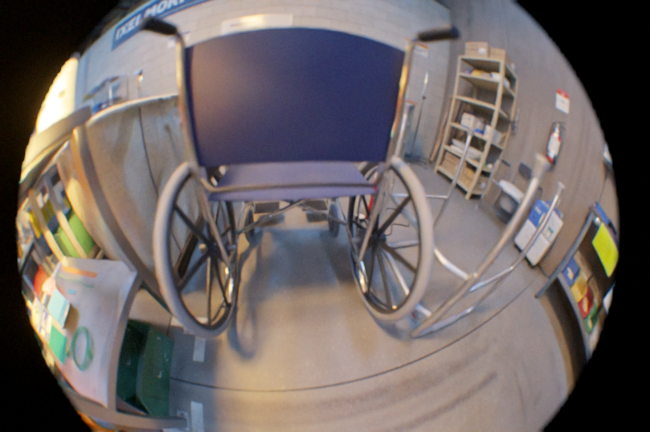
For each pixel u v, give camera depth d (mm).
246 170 611
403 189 1712
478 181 1649
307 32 208
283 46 224
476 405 317
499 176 1520
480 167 1476
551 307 535
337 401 455
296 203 693
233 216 822
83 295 211
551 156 620
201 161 367
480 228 1310
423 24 1243
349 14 1257
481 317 666
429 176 2142
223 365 514
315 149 384
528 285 768
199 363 495
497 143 1283
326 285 848
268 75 261
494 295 760
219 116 302
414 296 406
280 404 435
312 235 1111
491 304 716
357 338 652
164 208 297
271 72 258
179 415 291
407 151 2779
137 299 621
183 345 532
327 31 210
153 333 417
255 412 396
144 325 419
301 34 210
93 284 257
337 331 675
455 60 1508
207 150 350
